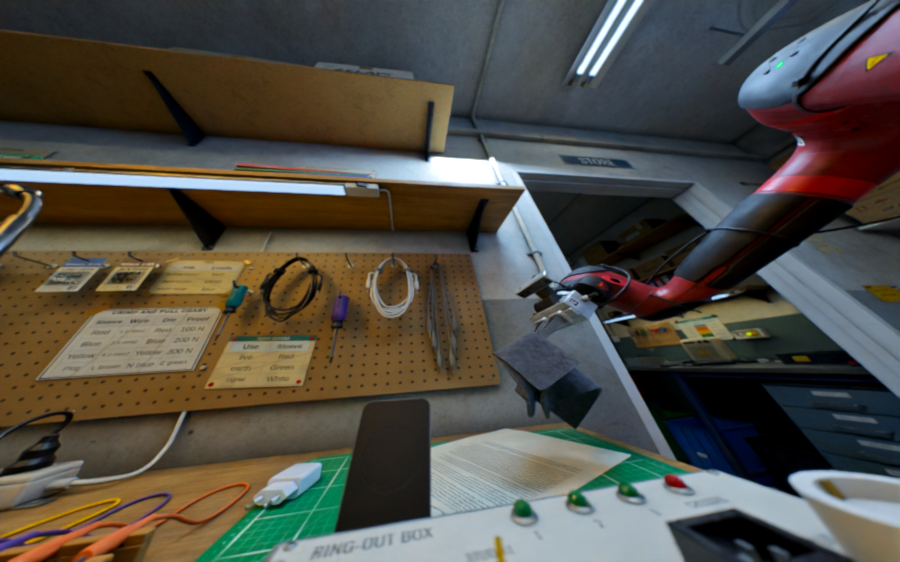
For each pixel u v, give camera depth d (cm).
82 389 39.5
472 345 52.5
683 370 145.1
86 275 48.4
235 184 49.6
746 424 152.2
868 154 25.8
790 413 108.8
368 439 18.9
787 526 10.0
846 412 95.0
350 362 47.2
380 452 18.0
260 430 39.9
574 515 11.6
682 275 39.1
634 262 242.8
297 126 92.0
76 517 23.7
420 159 102.4
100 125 87.0
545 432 39.6
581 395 29.6
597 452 30.0
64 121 84.9
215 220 62.7
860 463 92.1
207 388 41.5
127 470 35.2
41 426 37.0
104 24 94.2
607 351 56.9
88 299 48.5
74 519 23.4
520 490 22.5
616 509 11.8
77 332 44.4
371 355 48.5
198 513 23.0
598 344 57.7
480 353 51.6
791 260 91.7
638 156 134.5
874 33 17.5
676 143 156.2
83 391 39.4
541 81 123.9
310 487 26.1
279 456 37.6
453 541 10.4
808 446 129.0
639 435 46.5
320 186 51.9
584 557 9.1
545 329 33.5
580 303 36.2
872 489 8.9
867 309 77.7
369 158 97.8
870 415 90.0
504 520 11.6
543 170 110.0
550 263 72.9
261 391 42.4
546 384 25.5
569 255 338.6
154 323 47.1
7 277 49.3
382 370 47.0
